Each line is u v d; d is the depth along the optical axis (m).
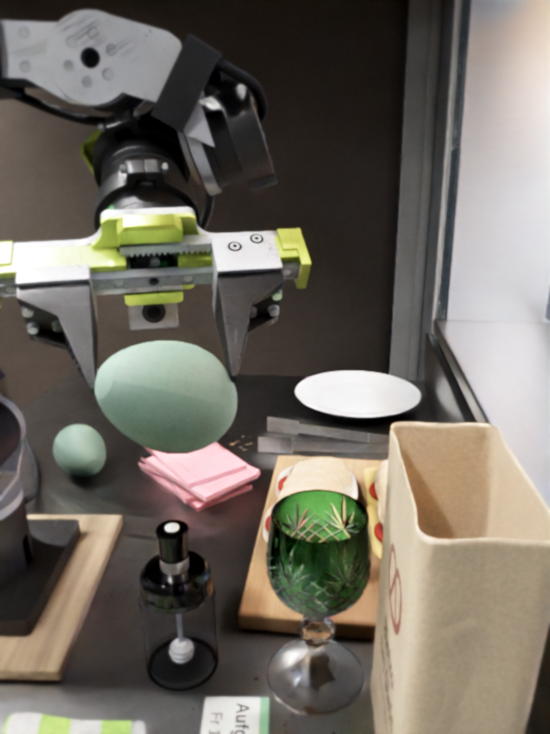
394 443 0.343
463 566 0.252
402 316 2.007
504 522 0.331
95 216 0.366
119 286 0.349
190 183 2.057
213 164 0.387
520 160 0.861
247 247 0.348
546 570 0.249
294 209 2.047
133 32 0.352
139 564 0.562
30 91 2.014
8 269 0.331
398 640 0.309
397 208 1.982
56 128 2.046
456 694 0.276
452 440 0.361
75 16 0.348
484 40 0.815
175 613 0.399
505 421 0.578
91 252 0.346
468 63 0.827
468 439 0.362
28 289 0.313
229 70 0.364
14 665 0.427
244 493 0.684
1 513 0.474
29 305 0.310
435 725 0.283
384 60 1.862
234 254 0.343
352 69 1.882
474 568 0.252
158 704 0.412
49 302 0.311
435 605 0.258
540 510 0.278
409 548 0.285
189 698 0.417
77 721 0.387
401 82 1.878
